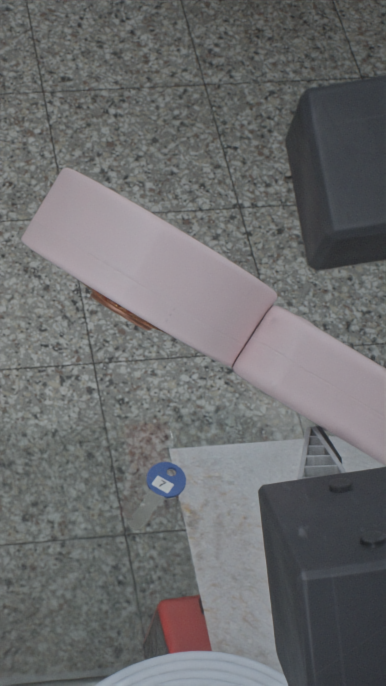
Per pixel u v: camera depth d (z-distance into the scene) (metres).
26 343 1.947
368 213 0.227
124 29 2.345
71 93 2.247
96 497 1.807
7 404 1.884
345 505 0.320
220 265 0.400
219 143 2.200
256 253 2.069
